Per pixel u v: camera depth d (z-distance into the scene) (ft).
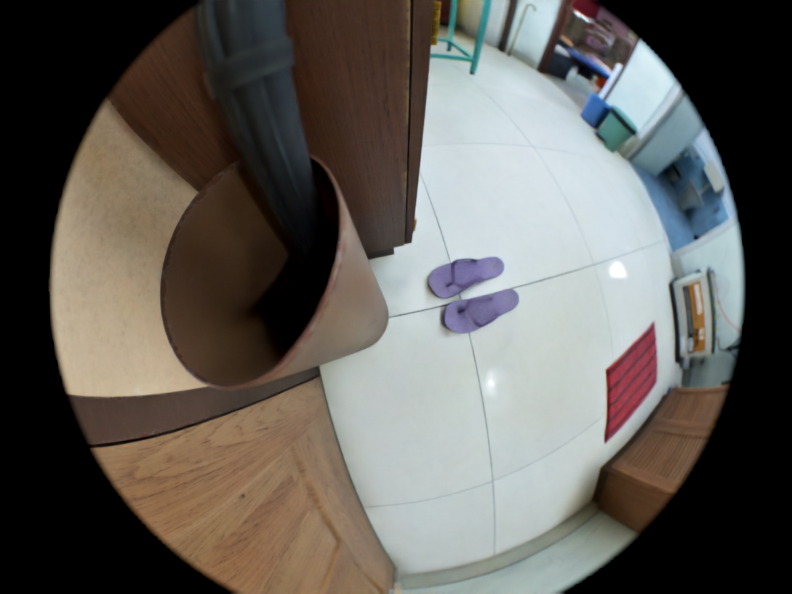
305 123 0.524
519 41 3.096
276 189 0.366
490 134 2.387
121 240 0.229
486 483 1.413
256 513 0.395
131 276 0.280
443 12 4.181
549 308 1.815
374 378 1.715
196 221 0.475
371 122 0.594
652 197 2.331
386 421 1.622
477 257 1.947
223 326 0.613
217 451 0.430
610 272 1.889
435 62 3.152
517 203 2.095
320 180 0.521
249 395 0.771
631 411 1.363
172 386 0.367
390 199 1.084
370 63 0.369
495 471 1.442
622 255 1.950
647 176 2.542
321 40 0.258
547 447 1.459
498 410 1.611
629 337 1.672
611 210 2.125
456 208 2.073
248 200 0.608
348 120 0.564
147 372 0.281
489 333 1.782
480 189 2.134
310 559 0.384
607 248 1.968
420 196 2.111
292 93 0.240
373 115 0.566
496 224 2.029
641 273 1.874
